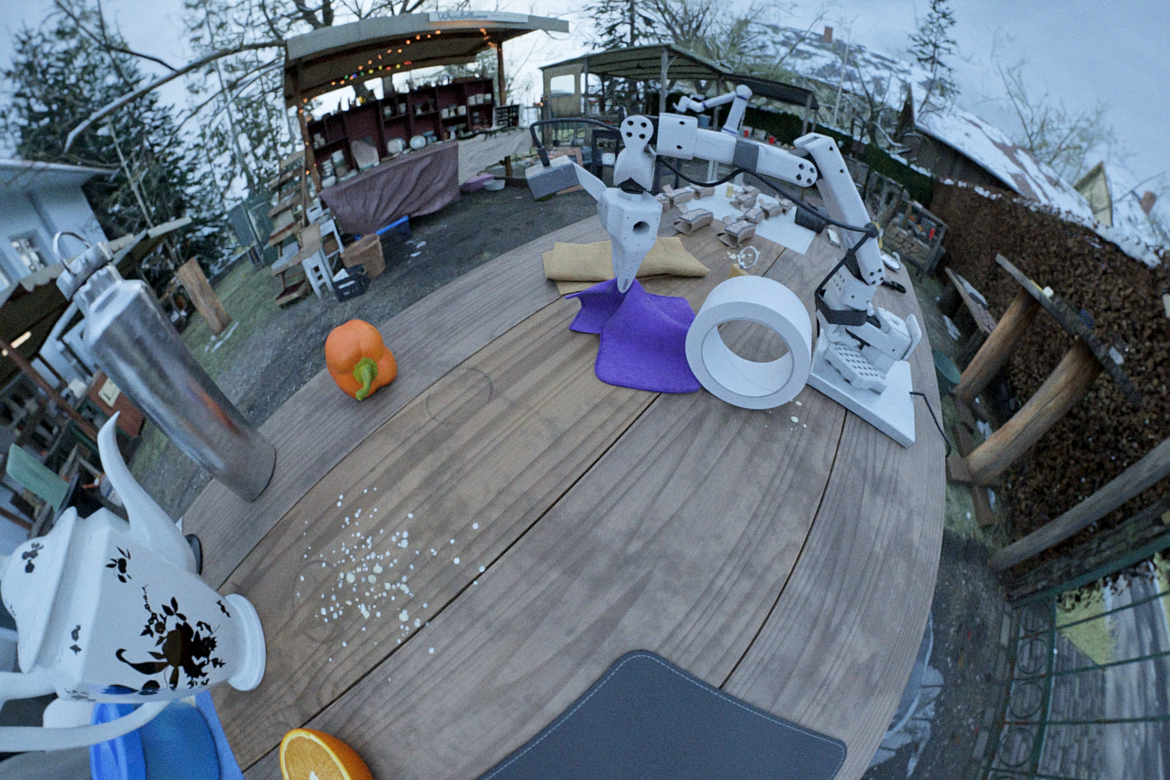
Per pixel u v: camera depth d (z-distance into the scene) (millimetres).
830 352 296
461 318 370
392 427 264
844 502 215
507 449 255
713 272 447
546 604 177
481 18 1189
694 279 430
